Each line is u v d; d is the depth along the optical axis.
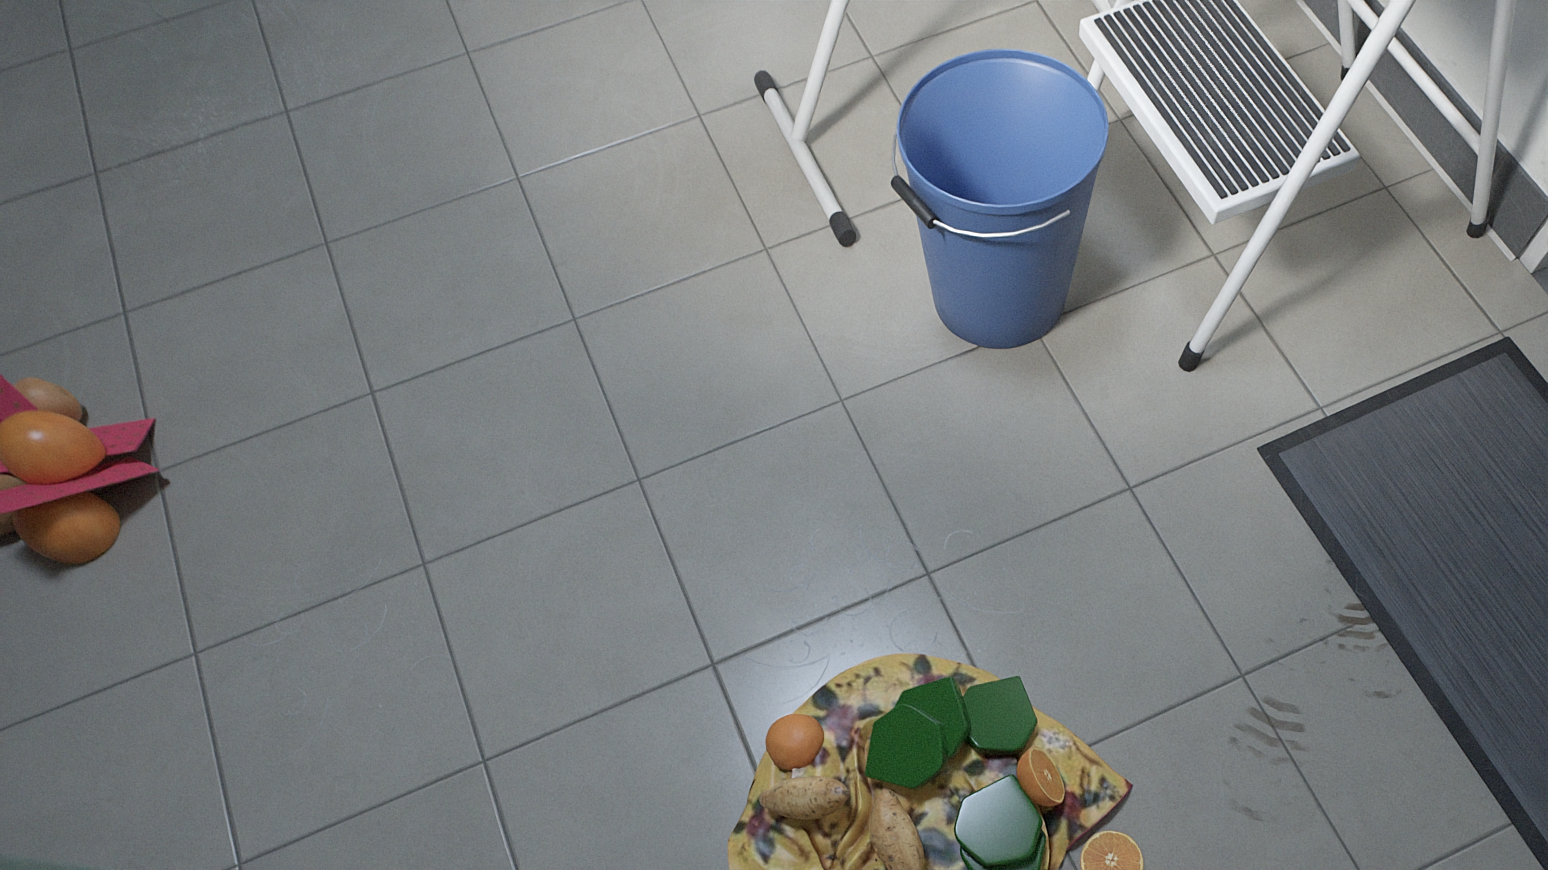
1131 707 1.032
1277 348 1.184
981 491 1.122
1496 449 1.127
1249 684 1.040
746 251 1.243
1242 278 1.050
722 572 1.090
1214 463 1.131
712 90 1.337
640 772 1.013
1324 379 1.169
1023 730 0.987
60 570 1.099
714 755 1.019
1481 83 1.168
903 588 1.081
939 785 0.987
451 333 1.204
